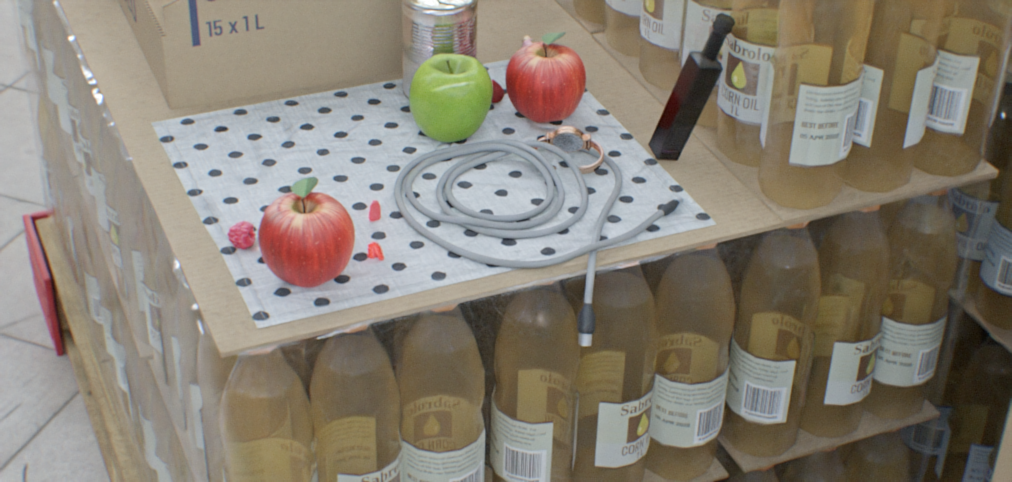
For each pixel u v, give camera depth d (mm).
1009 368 1977
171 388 1602
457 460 1425
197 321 1623
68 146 2032
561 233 1409
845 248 1793
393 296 1323
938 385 2045
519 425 1457
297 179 1470
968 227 1818
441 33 1542
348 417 1452
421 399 1479
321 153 1510
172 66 1548
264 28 1565
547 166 1477
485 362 1516
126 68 1640
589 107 1600
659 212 1424
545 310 1544
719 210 1450
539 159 1482
